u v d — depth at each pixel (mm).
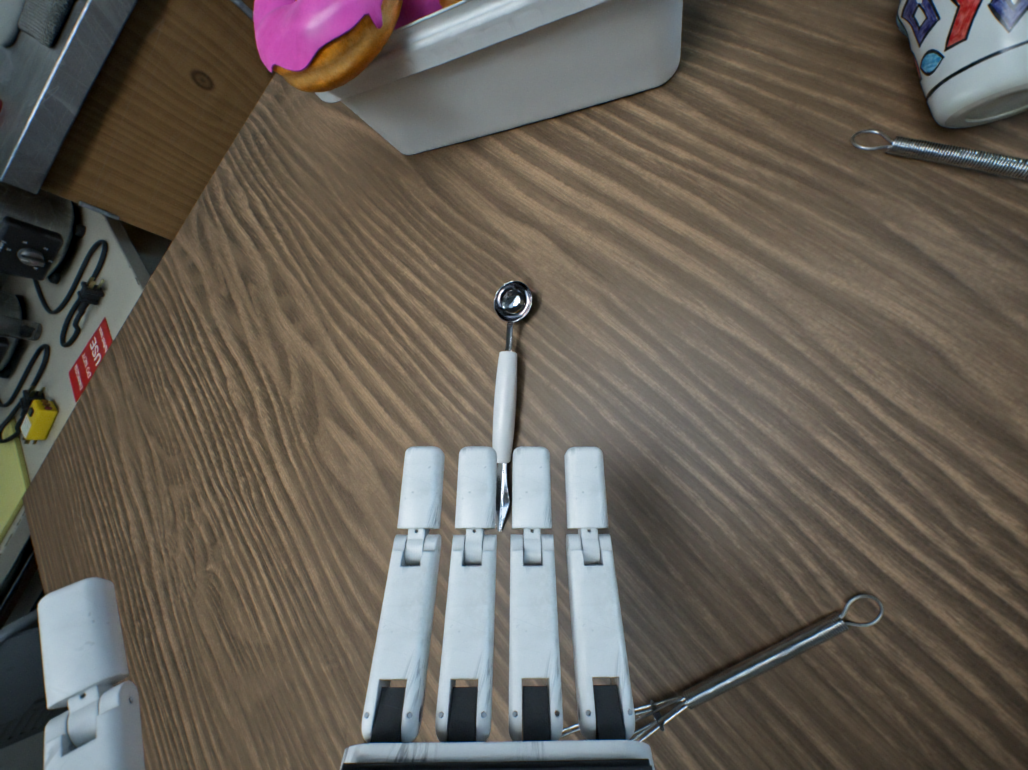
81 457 533
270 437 387
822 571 207
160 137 650
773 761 204
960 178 205
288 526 362
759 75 251
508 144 321
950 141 208
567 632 254
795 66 244
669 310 255
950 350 198
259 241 435
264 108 466
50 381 758
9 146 548
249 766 345
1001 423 187
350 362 358
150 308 510
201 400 439
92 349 702
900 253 211
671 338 252
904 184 214
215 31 613
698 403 241
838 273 221
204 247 477
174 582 418
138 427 484
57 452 563
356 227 377
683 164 263
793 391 223
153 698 408
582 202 289
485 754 94
